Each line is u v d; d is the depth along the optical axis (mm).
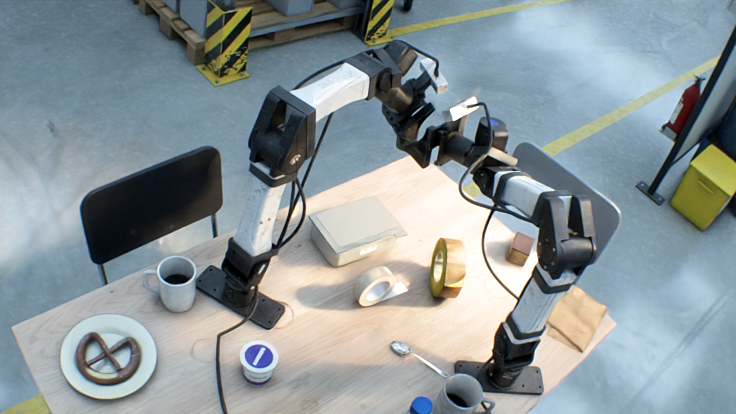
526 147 1881
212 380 1149
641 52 4787
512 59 4068
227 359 1191
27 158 2494
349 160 2918
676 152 3022
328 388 1191
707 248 3001
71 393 1049
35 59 3054
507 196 1177
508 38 4312
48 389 1040
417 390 1227
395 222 1481
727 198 2916
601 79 4177
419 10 4342
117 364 1095
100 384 1070
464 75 3751
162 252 2291
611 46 4700
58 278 2087
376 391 1207
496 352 1203
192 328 1226
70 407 1027
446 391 1196
